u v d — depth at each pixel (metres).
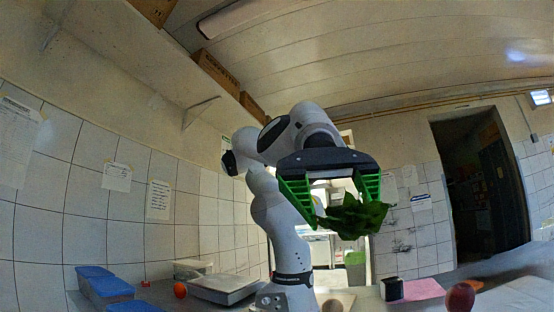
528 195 1.074
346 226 0.164
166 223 0.913
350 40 1.253
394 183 1.701
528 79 1.261
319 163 0.276
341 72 1.596
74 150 0.512
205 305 0.536
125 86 0.777
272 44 1.276
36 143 0.353
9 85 0.225
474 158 2.860
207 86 1.017
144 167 0.854
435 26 1.026
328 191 5.093
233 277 0.731
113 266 0.563
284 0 0.861
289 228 0.522
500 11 0.699
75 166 0.509
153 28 0.600
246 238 1.621
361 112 2.033
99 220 0.569
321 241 4.160
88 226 0.514
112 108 0.705
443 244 1.361
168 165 1.012
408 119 1.824
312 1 0.956
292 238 0.519
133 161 0.795
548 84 1.094
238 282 0.661
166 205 0.942
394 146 1.806
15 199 0.250
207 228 1.209
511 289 0.233
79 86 0.534
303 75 1.622
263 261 1.797
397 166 1.742
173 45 0.716
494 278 0.333
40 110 0.366
